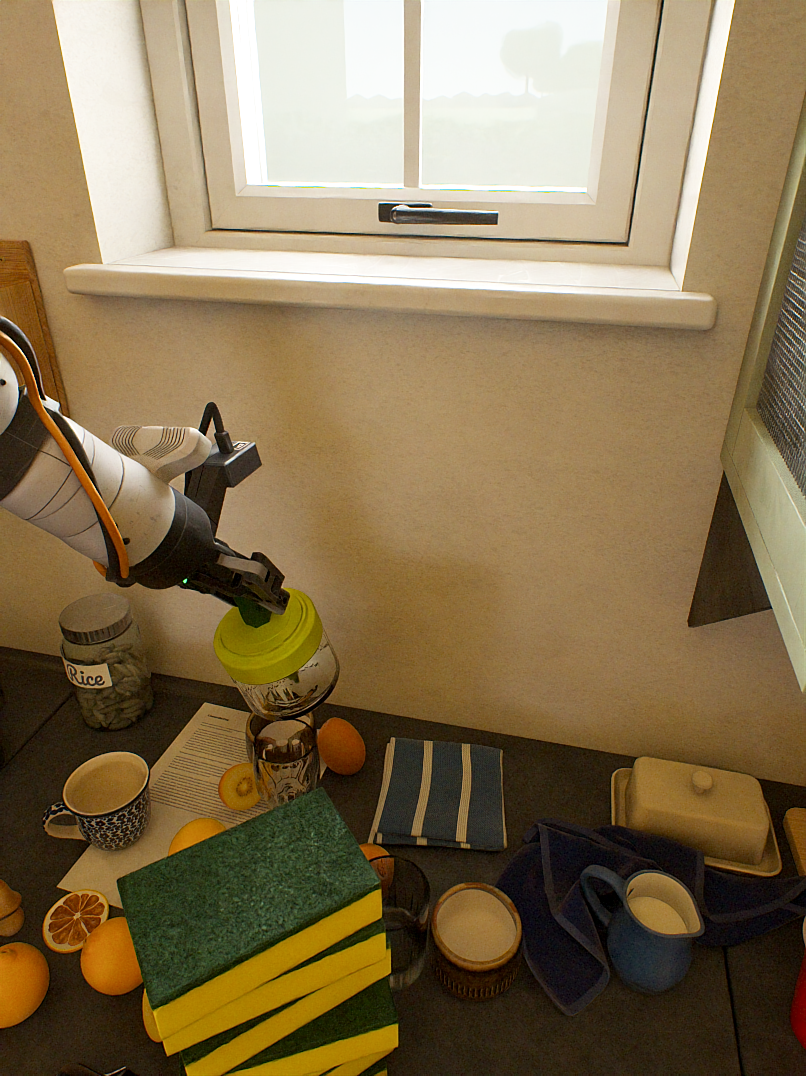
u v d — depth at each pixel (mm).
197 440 515
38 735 955
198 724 973
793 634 442
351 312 740
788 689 831
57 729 965
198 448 517
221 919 450
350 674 981
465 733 962
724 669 838
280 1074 501
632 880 665
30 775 896
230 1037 464
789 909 725
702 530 763
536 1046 632
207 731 962
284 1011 483
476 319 713
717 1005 663
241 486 875
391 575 886
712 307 627
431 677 950
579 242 820
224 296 727
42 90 706
